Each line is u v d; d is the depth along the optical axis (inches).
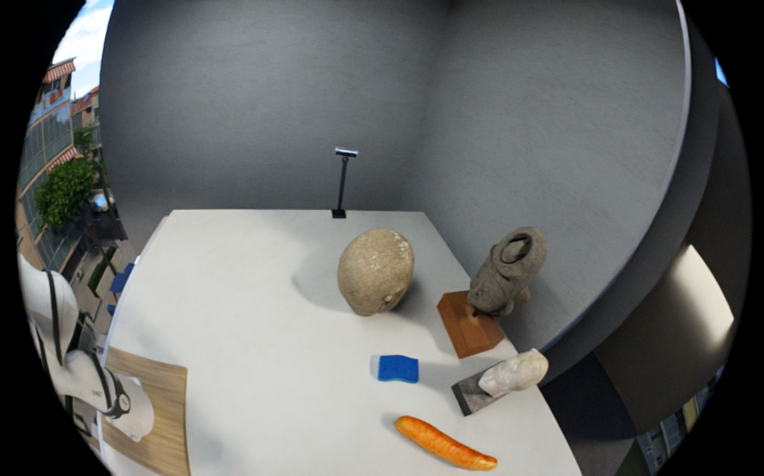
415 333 24.83
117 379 5.76
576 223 20.36
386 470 11.71
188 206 46.58
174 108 32.49
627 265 25.76
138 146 32.05
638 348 33.50
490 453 12.99
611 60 11.85
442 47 42.29
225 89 35.65
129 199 37.03
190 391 12.26
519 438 14.00
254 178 49.63
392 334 24.23
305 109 44.58
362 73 43.40
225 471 7.43
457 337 23.43
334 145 51.54
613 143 14.86
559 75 19.44
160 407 8.75
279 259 29.71
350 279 20.48
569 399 37.78
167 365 12.59
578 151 19.38
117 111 23.75
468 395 17.55
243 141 43.76
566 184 21.47
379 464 12.16
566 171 21.31
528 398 18.17
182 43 24.81
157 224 44.92
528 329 25.80
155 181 38.96
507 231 30.87
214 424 10.87
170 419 8.46
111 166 29.50
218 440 9.75
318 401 16.34
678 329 19.71
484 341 21.90
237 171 47.10
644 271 21.90
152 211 42.38
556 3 14.99
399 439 14.48
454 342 23.83
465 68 36.49
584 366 46.79
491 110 32.17
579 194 19.85
